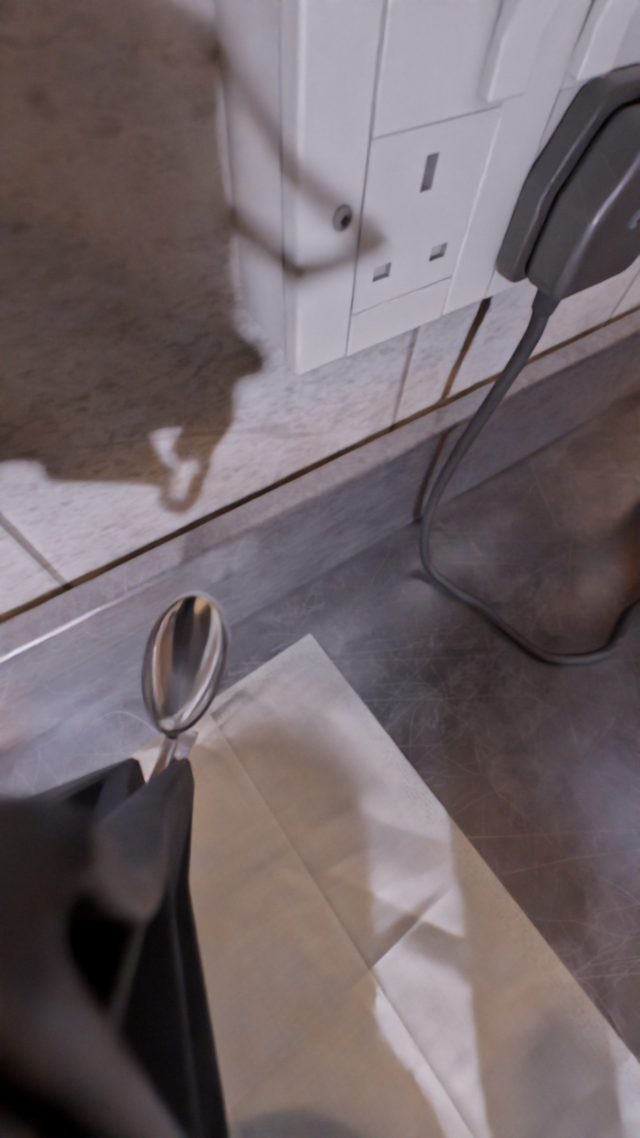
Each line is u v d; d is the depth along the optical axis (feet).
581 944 0.816
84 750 0.920
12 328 0.423
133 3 0.316
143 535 0.750
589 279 0.509
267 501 0.813
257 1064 0.724
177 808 0.371
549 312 0.584
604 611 1.116
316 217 0.374
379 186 0.386
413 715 0.982
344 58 0.303
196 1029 0.296
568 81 0.410
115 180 0.384
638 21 0.404
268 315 0.494
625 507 1.262
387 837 0.874
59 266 0.407
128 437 0.587
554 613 1.107
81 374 0.492
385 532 1.147
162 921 0.285
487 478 1.276
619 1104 0.723
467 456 1.071
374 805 0.898
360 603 1.094
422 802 0.904
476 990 0.778
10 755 0.910
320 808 0.891
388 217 0.414
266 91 0.333
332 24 0.286
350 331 0.493
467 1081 0.727
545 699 1.011
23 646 0.678
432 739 0.962
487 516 1.226
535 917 0.831
